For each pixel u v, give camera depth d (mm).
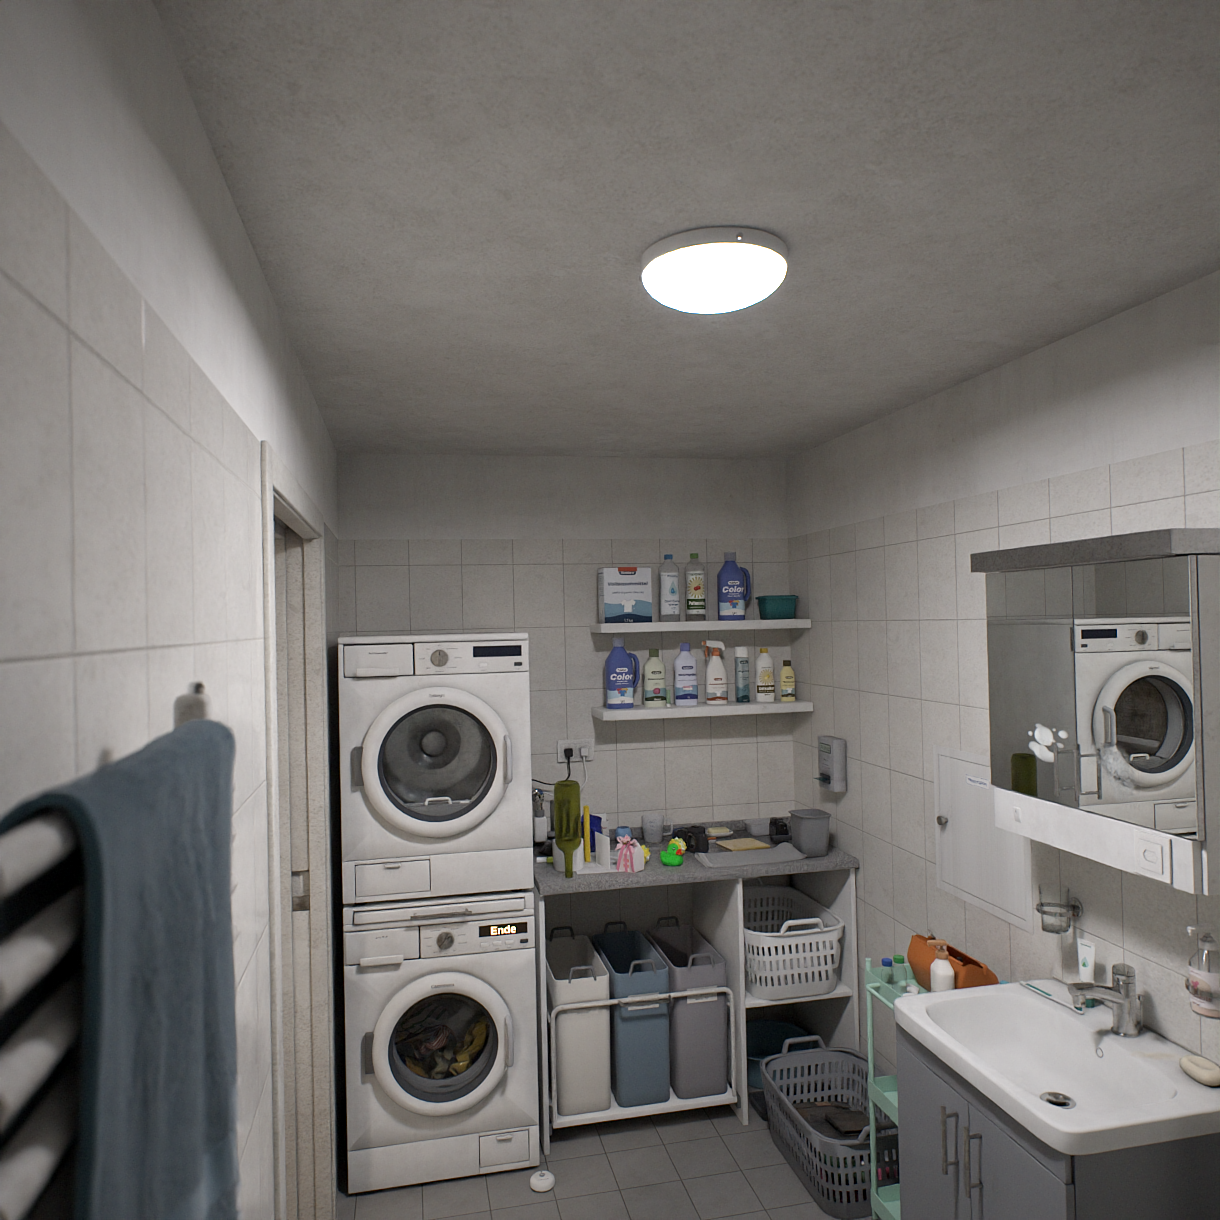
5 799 570
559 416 2905
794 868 3172
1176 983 1905
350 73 1082
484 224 1498
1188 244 1646
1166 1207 1644
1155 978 1959
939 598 2726
